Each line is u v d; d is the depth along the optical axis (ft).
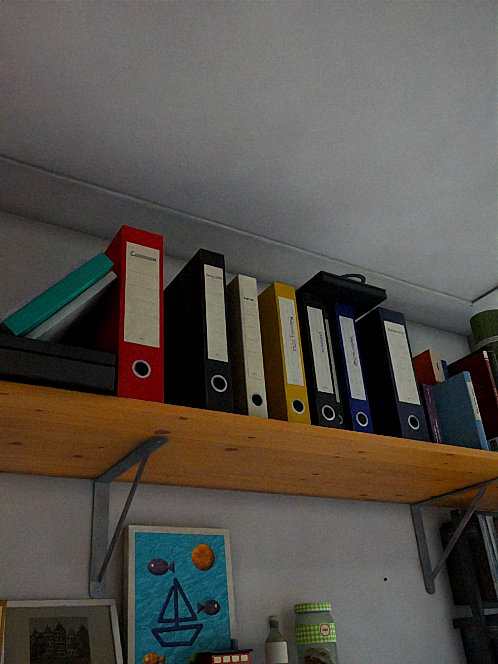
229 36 3.463
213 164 4.342
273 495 4.782
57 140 4.052
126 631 3.707
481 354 4.930
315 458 4.000
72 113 3.866
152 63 3.585
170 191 4.559
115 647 3.588
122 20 3.336
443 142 4.301
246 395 3.669
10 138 4.011
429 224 5.122
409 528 5.352
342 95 3.881
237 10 3.329
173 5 3.279
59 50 3.470
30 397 2.827
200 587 4.043
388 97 3.919
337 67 3.694
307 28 3.452
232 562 4.365
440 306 6.366
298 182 4.564
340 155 4.346
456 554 5.310
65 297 3.085
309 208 4.837
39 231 4.723
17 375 2.787
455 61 3.712
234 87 3.773
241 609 4.249
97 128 3.985
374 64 3.692
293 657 4.293
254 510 4.638
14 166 4.196
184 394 3.589
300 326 4.266
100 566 3.877
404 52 3.632
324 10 3.362
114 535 3.729
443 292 6.119
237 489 4.581
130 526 3.994
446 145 4.328
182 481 4.281
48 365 2.877
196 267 3.790
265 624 4.291
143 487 4.265
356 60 3.659
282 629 4.341
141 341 3.265
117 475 3.996
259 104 3.901
